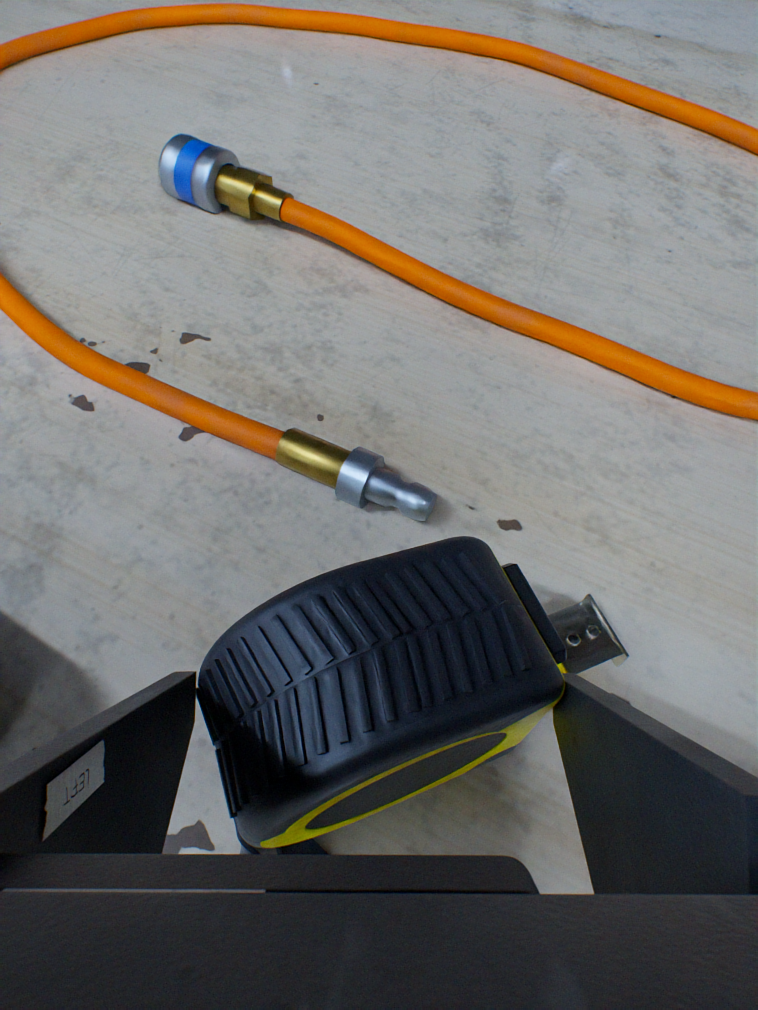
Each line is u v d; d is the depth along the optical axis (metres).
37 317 0.232
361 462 0.193
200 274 0.260
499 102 0.334
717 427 0.225
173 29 0.366
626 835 0.097
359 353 0.239
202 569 0.192
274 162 0.301
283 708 0.114
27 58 0.345
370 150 0.308
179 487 0.207
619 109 0.334
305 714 0.112
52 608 0.184
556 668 0.124
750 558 0.199
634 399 0.231
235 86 0.336
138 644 0.180
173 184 0.272
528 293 0.259
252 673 0.118
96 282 0.256
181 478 0.209
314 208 0.263
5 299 0.237
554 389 0.233
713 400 0.223
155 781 0.113
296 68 0.347
